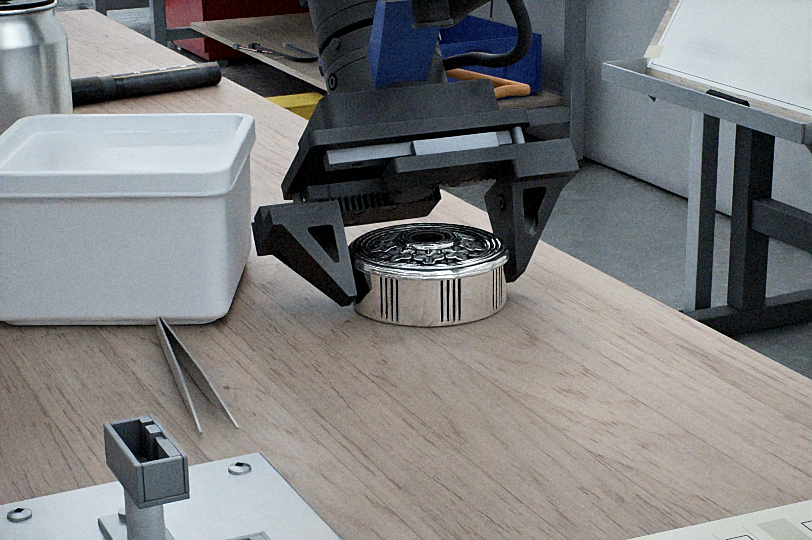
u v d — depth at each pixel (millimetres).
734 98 2537
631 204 4086
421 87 727
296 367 662
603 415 610
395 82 728
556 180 734
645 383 640
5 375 657
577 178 4337
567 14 4296
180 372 634
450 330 701
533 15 4684
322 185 753
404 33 696
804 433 592
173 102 1162
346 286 712
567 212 4023
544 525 525
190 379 651
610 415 610
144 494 469
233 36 5381
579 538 516
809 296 3241
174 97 1178
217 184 684
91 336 700
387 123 713
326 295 730
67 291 702
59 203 688
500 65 727
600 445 584
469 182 778
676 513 532
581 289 752
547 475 561
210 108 1141
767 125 2423
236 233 735
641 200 4120
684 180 4109
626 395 629
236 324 712
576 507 537
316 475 563
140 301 703
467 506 539
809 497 542
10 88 815
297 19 5701
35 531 508
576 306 729
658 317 714
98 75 1262
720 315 3142
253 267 790
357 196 748
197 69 1203
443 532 521
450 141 721
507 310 725
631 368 656
